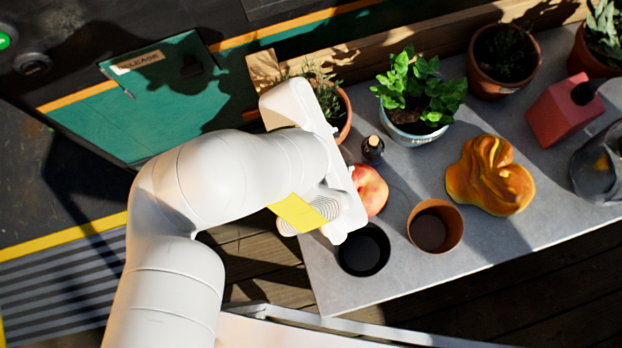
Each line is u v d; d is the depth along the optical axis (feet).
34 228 5.729
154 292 0.906
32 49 2.104
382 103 2.346
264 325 2.907
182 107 3.201
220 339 2.911
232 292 5.278
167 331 0.866
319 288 2.639
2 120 6.201
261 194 1.186
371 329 4.593
